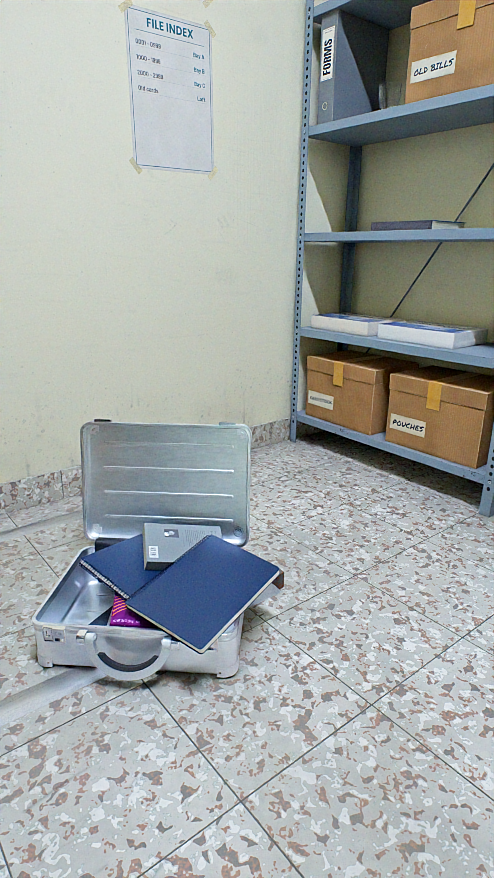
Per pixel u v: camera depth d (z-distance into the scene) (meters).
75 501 1.783
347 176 2.222
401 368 2.053
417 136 1.989
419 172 2.009
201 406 2.065
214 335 2.018
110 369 1.795
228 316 2.035
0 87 1.404
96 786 0.834
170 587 1.088
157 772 0.858
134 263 1.752
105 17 1.514
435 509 1.757
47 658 1.059
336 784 0.842
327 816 0.794
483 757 0.890
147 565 1.163
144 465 1.306
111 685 1.029
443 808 0.807
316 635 1.170
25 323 1.592
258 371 2.196
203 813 0.796
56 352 1.670
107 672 1.008
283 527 1.630
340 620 1.219
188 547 1.216
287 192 2.056
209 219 1.880
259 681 1.042
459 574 1.400
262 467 2.085
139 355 1.848
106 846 0.750
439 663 1.094
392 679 1.051
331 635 1.171
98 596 1.279
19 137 1.460
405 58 1.967
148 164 1.696
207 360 2.027
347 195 2.218
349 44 1.862
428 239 1.689
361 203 2.236
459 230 1.605
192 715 0.964
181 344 1.939
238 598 1.073
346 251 2.297
